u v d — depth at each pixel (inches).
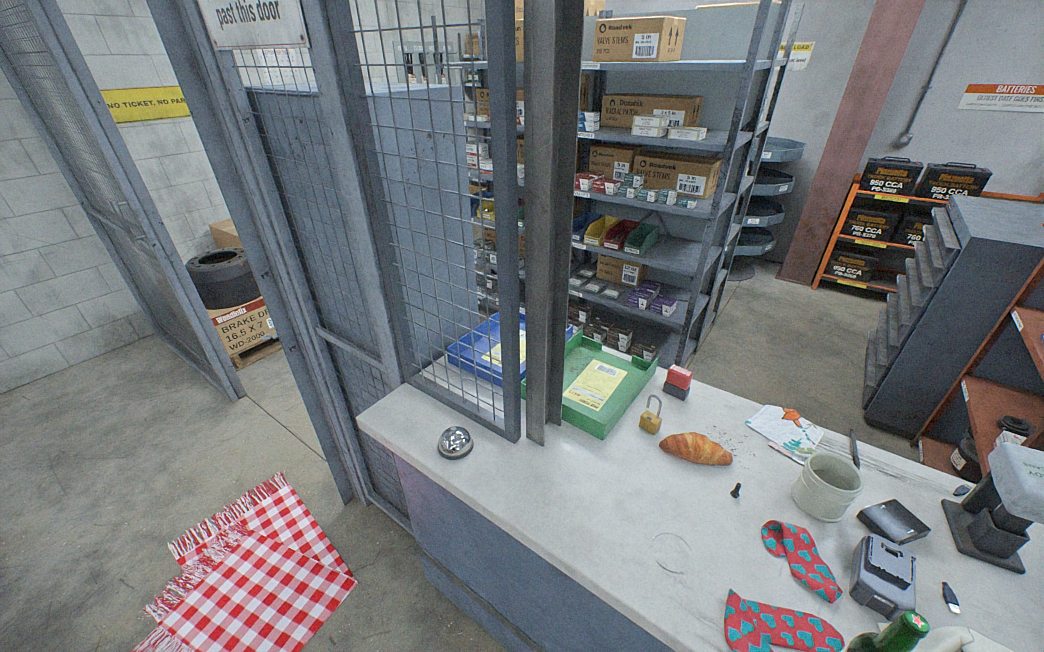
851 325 127.46
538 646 48.09
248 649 59.38
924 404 85.47
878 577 27.39
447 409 43.37
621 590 28.59
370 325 49.98
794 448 38.20
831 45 129.51
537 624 45.67
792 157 127.92
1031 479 27.13
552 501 34.32
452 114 27.10
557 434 40.33
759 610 27.24
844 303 138.48
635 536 31.75
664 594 28.34
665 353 110.47
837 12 125.65
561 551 30.87
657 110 87.79
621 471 36.68
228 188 47.69
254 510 77.86
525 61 23.49
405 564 69.50
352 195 36.24
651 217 108.14
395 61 164.99
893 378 86.68
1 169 95.62
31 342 108.02
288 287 53.67
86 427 96.39
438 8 173.49
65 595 66.19
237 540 72.91
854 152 123.39
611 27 80.75
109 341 120.67
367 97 33.89
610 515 33.22
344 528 74.94
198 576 68.10
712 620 27.01
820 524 32.35
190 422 97.26
